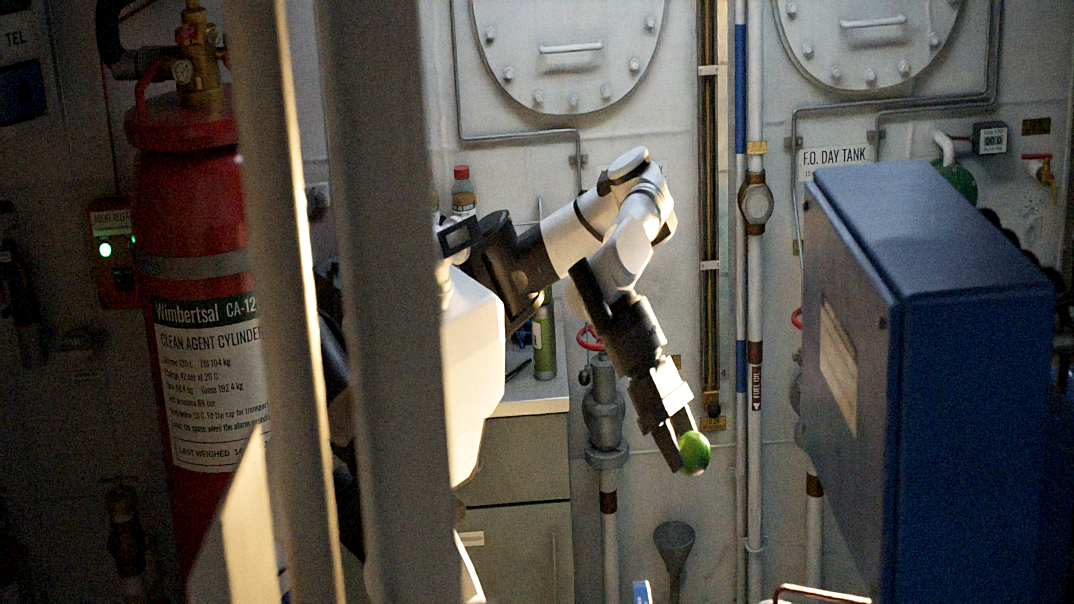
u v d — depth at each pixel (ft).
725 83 9.792
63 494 10.747
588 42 9.641
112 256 9.908
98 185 10.002
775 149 9.990
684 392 5.985
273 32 1.738
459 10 9.657
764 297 10.333
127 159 9.947
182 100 9.004
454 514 1.689
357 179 1.559
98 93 9.799
